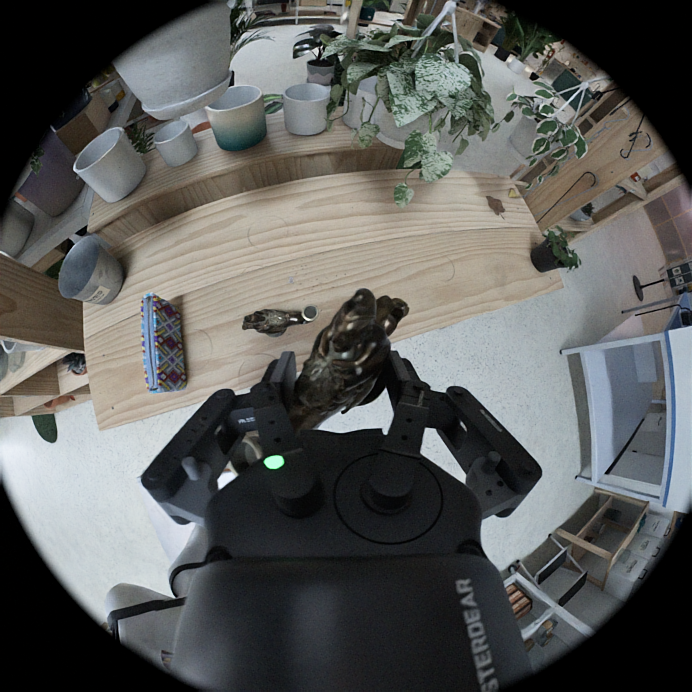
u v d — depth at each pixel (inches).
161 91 4.10
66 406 33.99
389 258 19.64
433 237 20.69
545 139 10.28
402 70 6.67
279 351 17.34
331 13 66.16
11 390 13.58
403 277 19.62
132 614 5.62
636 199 20.00
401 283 19.51
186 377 15.94
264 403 3.84
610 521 47.69
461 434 4.20
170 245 16.80
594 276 67.43
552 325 58.32
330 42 6.23
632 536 29.58
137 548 33.27
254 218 18.27
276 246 18.26
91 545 29.46
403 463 2.47
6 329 7.03
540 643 21.06
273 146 16.95
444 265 20.46
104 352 14.71
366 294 4.28
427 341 50.65
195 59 3.60
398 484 2.23
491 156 65.15
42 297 11.31
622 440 49.86
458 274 20.59
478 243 21.58
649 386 57.71
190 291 16.73
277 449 2.74
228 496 2.28
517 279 21.92
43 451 30.32
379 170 20.91
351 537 1.98
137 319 15.65
